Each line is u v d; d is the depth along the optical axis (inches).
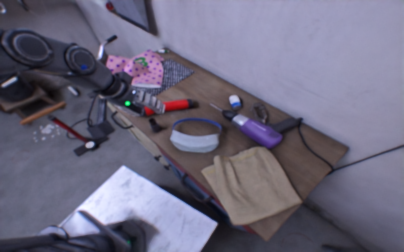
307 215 47.23
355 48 17.22
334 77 20.38
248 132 25.20
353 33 16.54
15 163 57.55
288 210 20.96
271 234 19.64
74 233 18.80
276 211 20.49
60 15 60.16
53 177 54.64
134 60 36.09
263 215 20.21
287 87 25.73
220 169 22.63
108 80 11.58
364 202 31.54
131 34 48.43
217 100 31.01
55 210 49.30
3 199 51.27
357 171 27.71
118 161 57.15
